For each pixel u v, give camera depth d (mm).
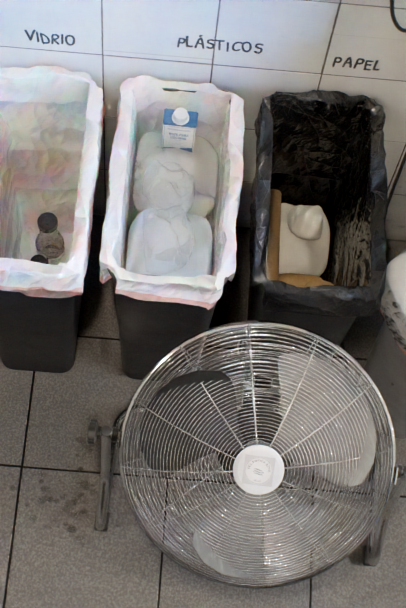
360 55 2144
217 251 2167
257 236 2105
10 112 2307
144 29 2116
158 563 2407
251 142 2421
